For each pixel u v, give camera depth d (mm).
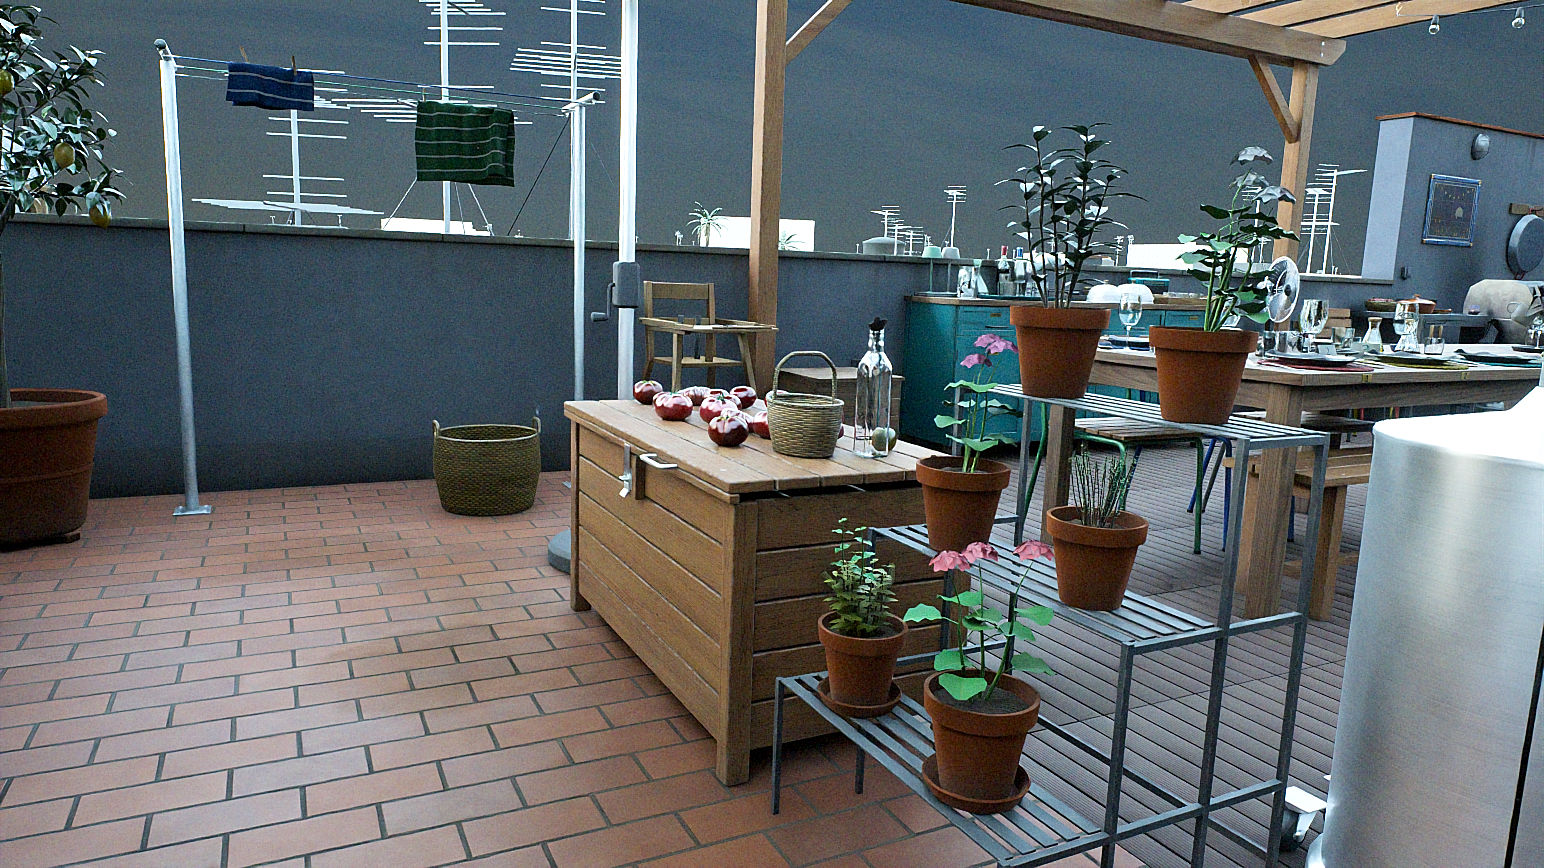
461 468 3757
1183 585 3262
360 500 4007
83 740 1968
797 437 2010
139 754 1921
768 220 4797
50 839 1634
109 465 3879
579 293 4280
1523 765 1363
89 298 3769
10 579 2904
